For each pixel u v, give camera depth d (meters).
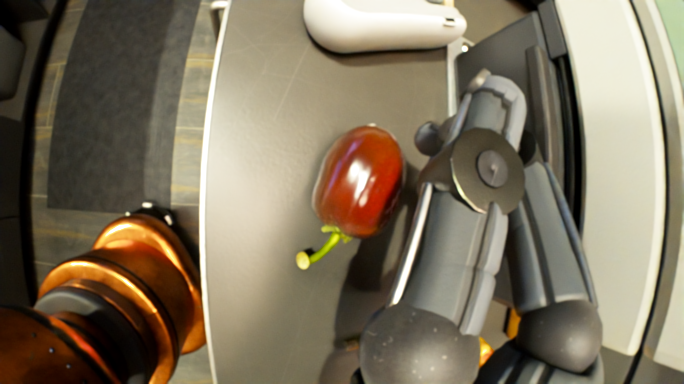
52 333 0.182
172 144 0.869
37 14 0.506
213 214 0.102
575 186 0.071
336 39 0.100
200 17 0.884
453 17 0.104
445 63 0.141
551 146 0.073
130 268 0.450
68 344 0.191
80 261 0.378
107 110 0.776
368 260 0.124
